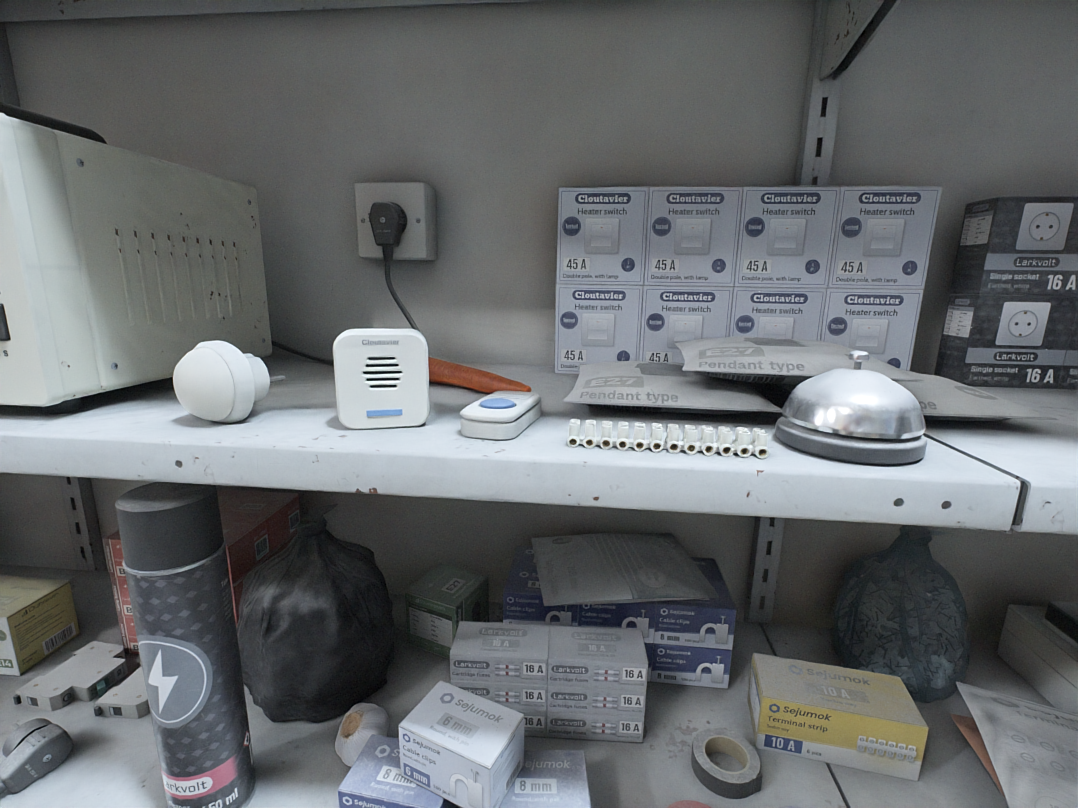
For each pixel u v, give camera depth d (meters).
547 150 0.629
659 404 0.400
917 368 0.639
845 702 0.501
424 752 0.411
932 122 0.580
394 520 0.762
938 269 0.612
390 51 0.623
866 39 0.495
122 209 0.423
